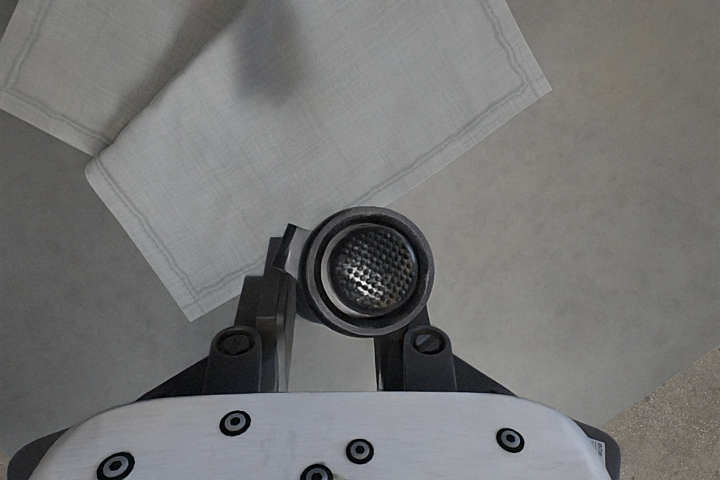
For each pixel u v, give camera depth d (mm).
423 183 295
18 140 278
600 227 305
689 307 316
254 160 286
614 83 293
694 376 1292
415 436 107
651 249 309
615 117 296
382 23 279
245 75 271
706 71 295
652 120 297
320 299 101
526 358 315
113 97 277
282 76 279
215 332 300
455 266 303
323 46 279
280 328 153
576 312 312
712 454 1325
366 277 97
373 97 284
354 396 114
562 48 288
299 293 200
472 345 312
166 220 287
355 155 289
